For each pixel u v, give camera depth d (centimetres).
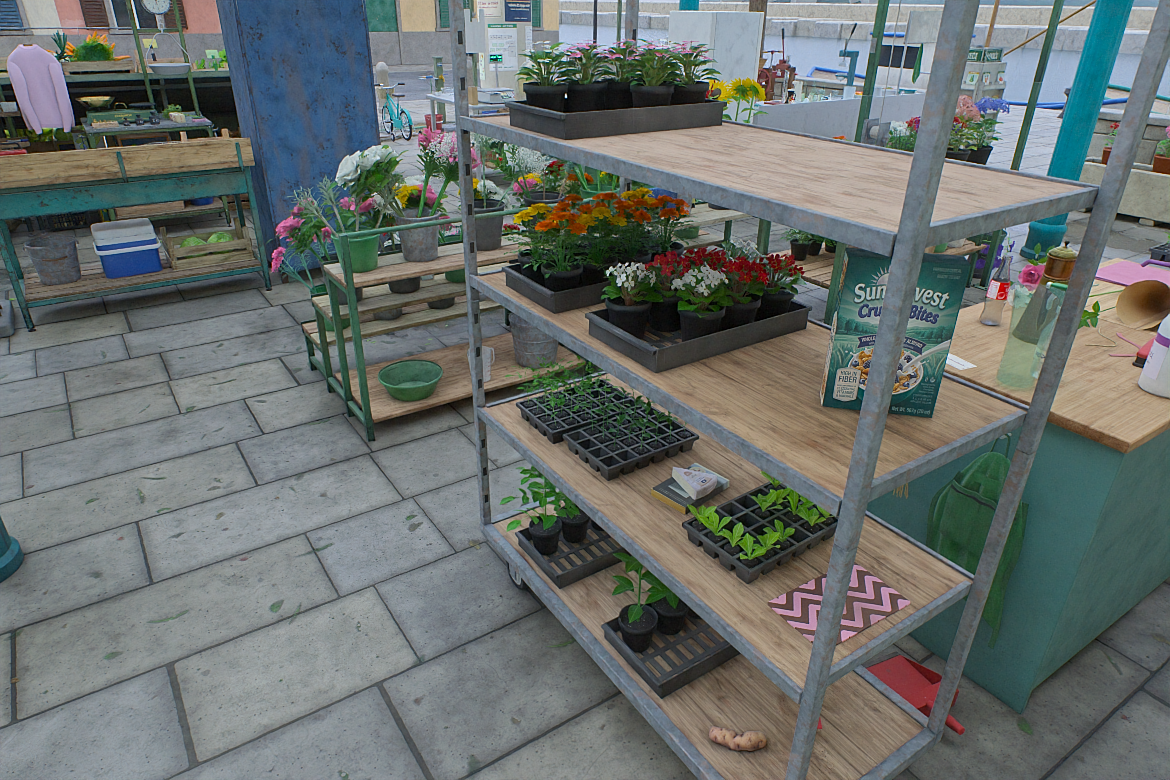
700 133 175.4
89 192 434.0
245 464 321.3
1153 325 229.2
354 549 272.7
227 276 493.6
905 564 169.2
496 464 323.8
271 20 457.7
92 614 242.4
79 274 469.2
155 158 443.5
